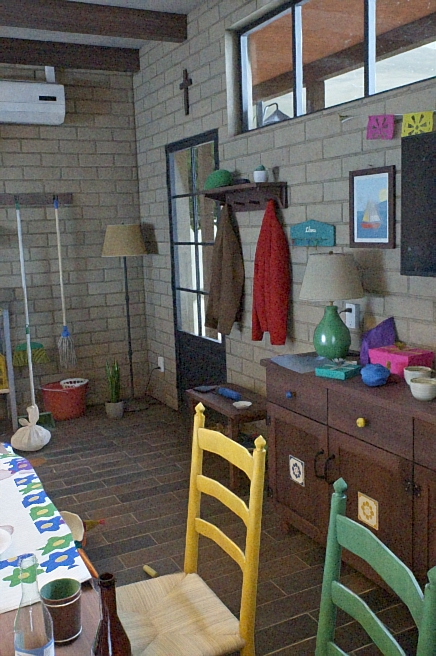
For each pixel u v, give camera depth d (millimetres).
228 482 3807
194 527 1961
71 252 5360
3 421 5213
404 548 2304
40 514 1657
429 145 2510
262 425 4063
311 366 2808
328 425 2661
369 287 3028
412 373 2413
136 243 5169
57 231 5201
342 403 2540
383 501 2393
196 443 1938
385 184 2848
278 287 3555
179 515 3398
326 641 1361
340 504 1327
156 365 5619
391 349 2693
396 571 1132
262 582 2736
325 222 3282
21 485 1863
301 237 3448
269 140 3660
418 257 2622
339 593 1323
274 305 3566
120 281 5580
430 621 986
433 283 2672
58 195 5239
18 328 5238
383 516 2402
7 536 1541
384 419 2329
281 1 3509
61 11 4046
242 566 1707
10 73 4986
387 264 2903
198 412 1934
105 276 5515
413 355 2561
